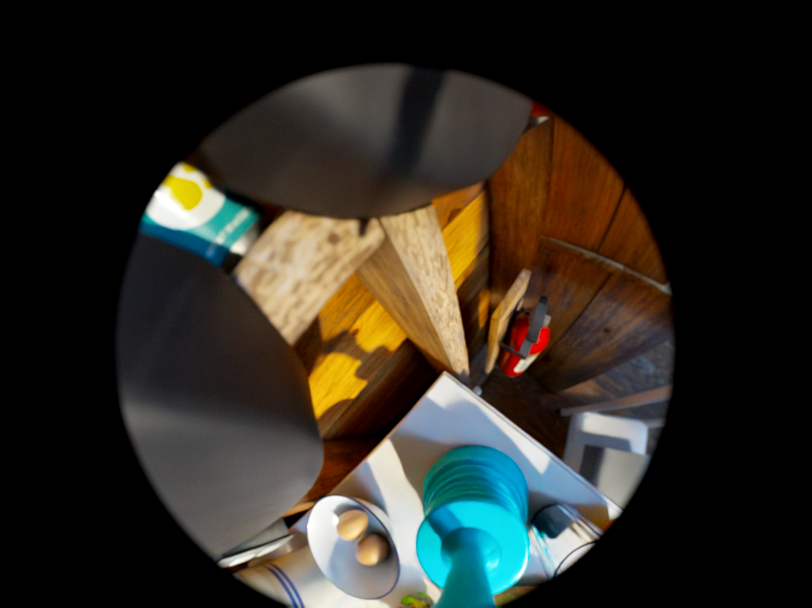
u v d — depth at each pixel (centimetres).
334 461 37.8
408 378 56.9
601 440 46.4
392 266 13.1
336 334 28.7
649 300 17.6
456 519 9.3
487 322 86.9
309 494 24.9
